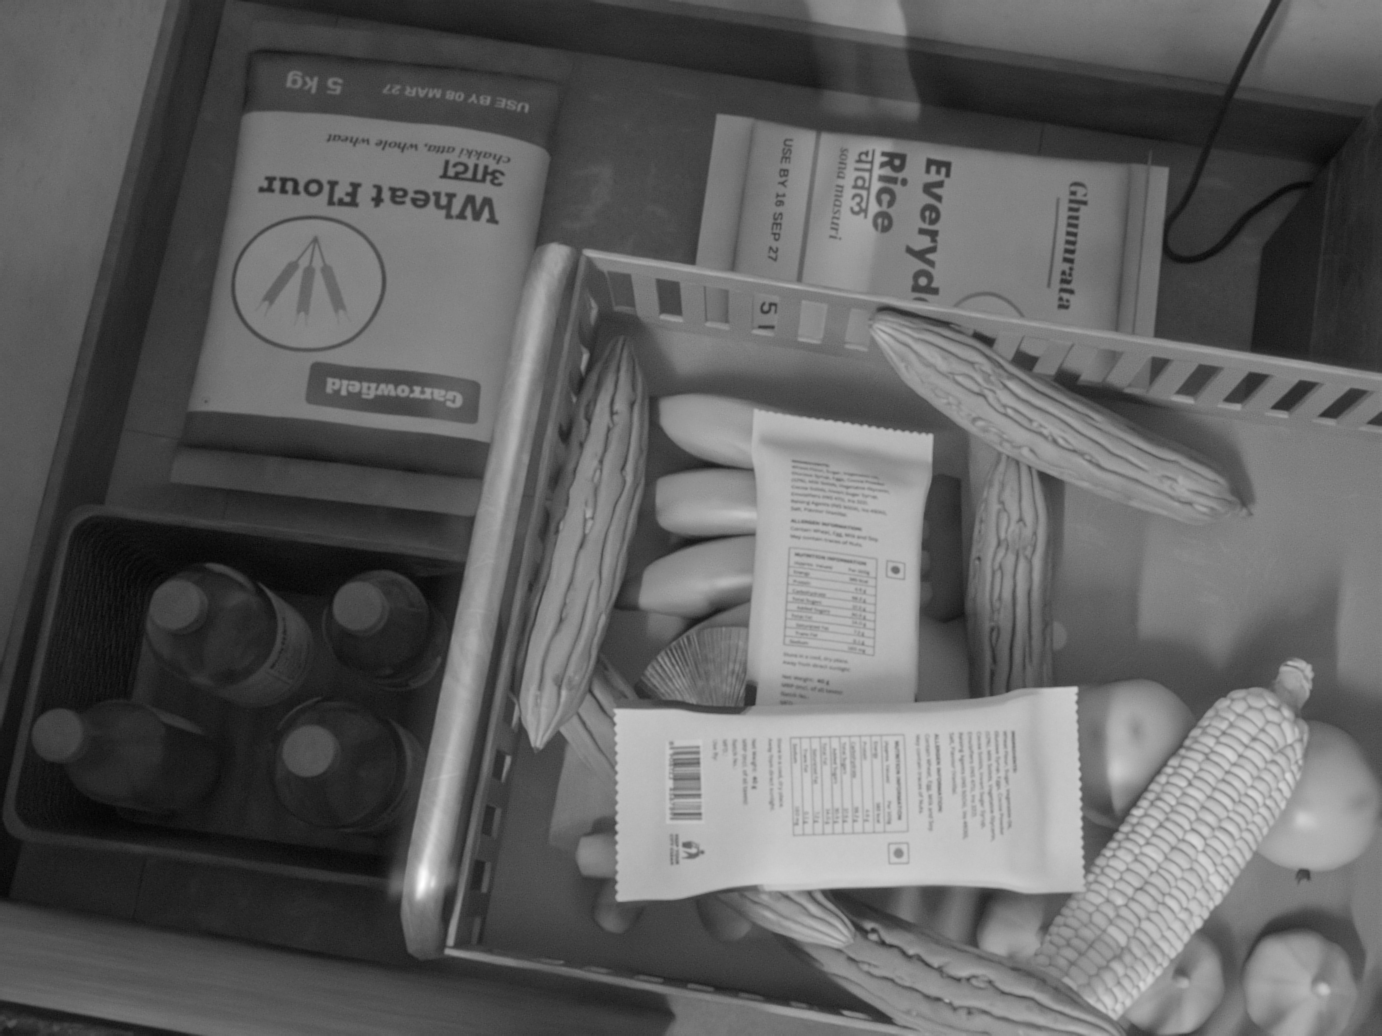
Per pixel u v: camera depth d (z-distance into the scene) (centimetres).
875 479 78.3
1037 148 160.8
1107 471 80.6
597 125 161.8
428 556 137.6
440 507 150.3
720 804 69.7
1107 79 151.5
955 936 80.7
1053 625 83.4
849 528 76.7
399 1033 88.8
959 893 81.1
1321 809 75.7
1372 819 76.4
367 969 134.9
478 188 150.8
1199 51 146.9
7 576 141.4
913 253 148.8
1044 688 79.5
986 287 148.1
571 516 78.2
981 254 148.6
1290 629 83.3
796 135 153.6
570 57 158.1
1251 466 84.8
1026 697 72.2
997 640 79.6
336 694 151.5
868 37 152.3
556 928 81.0
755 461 79.0
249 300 149.6
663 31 156.4
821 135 153.6
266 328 149.2
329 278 149.5
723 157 155.9
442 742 71.3
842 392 85.8
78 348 147.7
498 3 156.5
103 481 154.3
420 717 151.0
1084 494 84.6
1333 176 137.5
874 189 149.8
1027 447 80.1
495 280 150.5
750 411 81.5
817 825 69.8
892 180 150.0
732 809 69.7
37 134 134.0
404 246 150.2
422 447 148.6
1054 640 83.3
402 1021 95.8
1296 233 145.9
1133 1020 78.4
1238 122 154.9
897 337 77.4
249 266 149.9
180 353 158.1
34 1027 65.4
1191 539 84.1
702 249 154.3
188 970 105.0
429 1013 104.1
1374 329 120.9
